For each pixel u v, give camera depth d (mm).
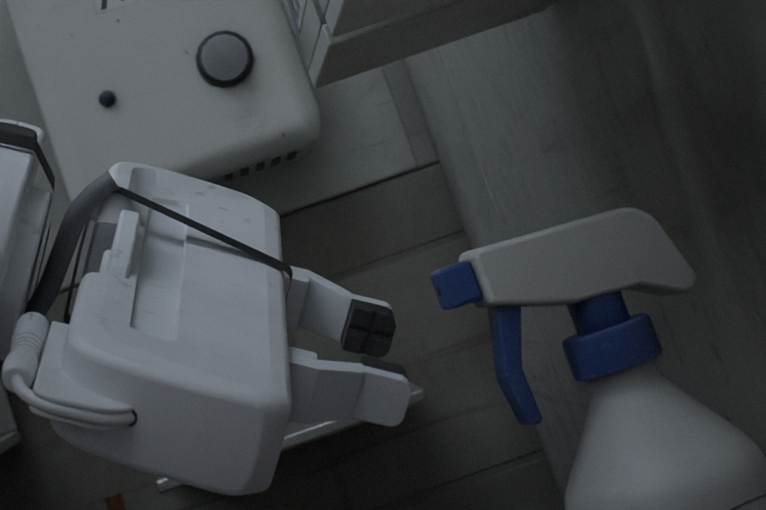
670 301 1002
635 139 957
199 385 545
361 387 609
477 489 1712
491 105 1362
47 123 1639
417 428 1722
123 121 1627
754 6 700
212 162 1623
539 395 1623
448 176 1733
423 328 1738
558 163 1183
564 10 1019
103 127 1626
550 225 1287
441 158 1739
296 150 1649
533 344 1556
